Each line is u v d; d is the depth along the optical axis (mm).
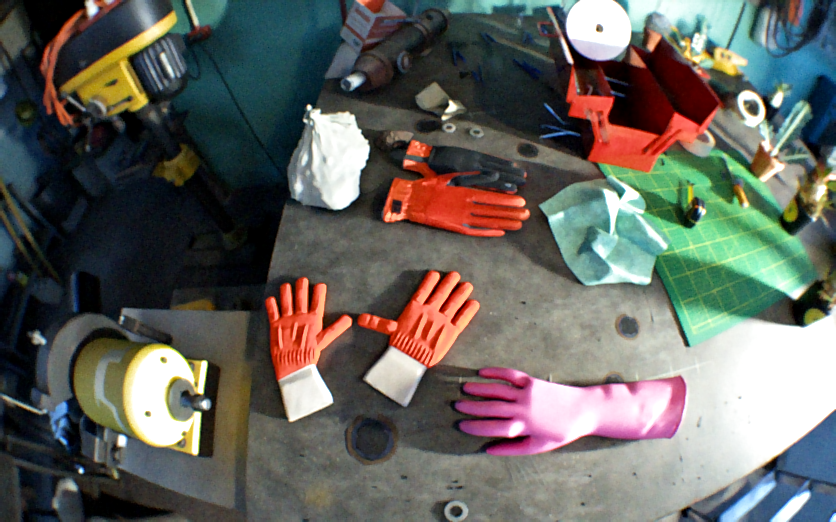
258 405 434
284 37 1215
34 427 979
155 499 979
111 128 1908
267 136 1680
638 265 537
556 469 381
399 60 775
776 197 636
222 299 1253
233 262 1626
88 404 286
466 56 939
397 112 779
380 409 436
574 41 616
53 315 1477
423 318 492
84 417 367
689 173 664
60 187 1696
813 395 353
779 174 691
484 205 578
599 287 523
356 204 627
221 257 1645
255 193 1958
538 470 382
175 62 804
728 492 927
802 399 358
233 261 1629
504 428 379
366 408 437
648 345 464
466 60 923
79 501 668
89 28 495
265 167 1874
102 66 625
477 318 504
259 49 1240
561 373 453
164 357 359
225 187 1972
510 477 380
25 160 1498
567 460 386
